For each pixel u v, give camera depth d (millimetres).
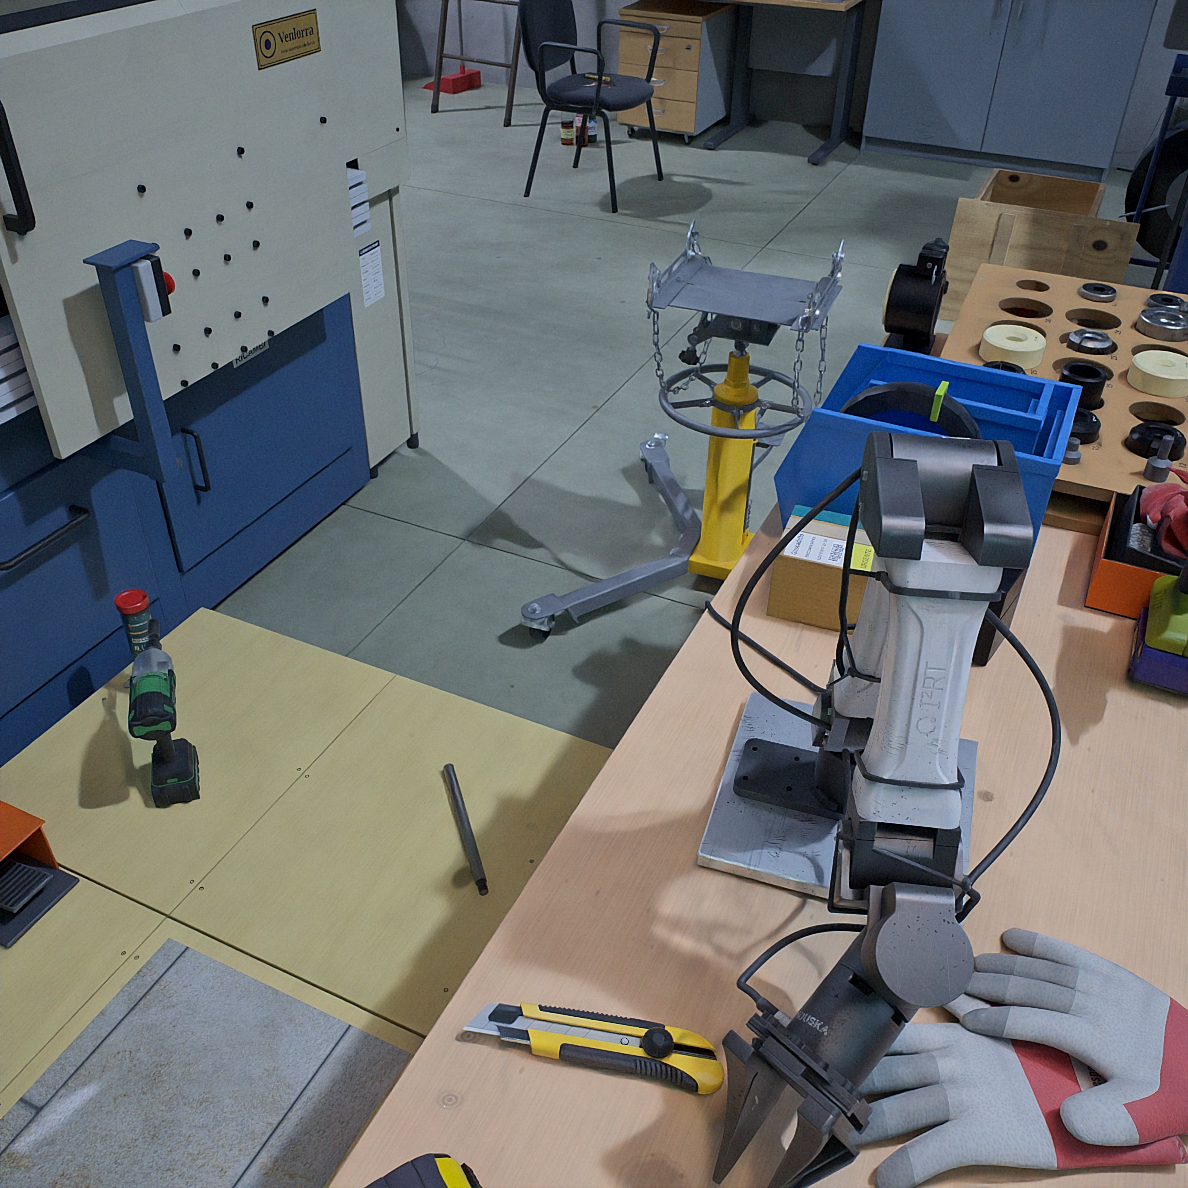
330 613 2697
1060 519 1423
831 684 868
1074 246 3875
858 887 763
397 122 2767
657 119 5859
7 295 1789
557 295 4277
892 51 5541
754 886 973
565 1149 788
